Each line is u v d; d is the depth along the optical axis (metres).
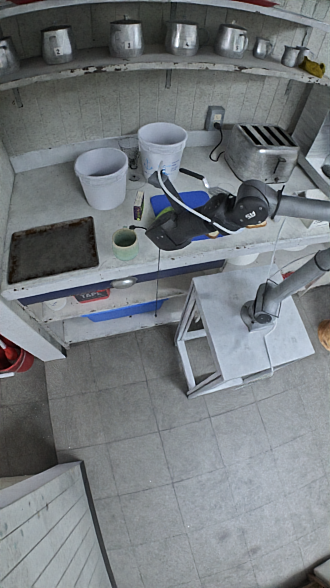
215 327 0.824
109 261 0.865
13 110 0.831
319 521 1.096
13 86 0.559
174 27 0.590
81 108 0.922
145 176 1.061
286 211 0.438
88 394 1.419
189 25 0.579
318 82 0.730
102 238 0.909
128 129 1.072
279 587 0.908
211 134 1.174
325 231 1.007
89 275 0.837
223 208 0.482
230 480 1.231
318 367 1.560
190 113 1.064
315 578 0.873
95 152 0.905
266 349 0.798
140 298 1.206
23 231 0.895
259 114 1.124
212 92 0.986
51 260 0.854
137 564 0.985
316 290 1.841
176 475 1.238
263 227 0.983
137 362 1.528
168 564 0.993
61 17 0.587
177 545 1.049
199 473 1.247
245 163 1.020
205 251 0.908
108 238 0.910
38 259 0.853
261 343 0.806
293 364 1.565
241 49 0.671
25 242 0.885
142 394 1.442
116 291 1.216
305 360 1.580
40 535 0.551
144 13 0.641
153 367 1.520
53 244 0.886
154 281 1.252
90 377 1.466
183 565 0.992
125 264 0.863
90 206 0.981
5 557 0.373
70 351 1.530
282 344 0.808
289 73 0.695
